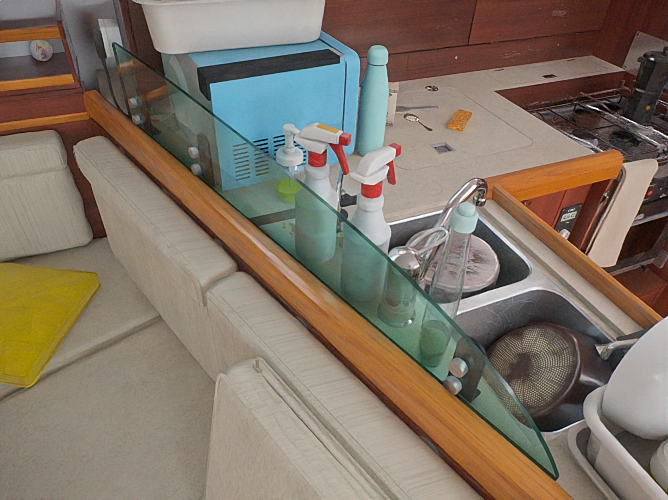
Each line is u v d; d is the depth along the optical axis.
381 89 1.184
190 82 1.110
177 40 1.034
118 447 1.153
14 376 1.221
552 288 0.967
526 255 1.040
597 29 1.920
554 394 0.823
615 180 1.387
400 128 1.436
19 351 1.257
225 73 0.979
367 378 0.825
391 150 0.770
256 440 0.737
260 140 1.122
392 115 1.420
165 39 1.028
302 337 0.874
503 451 0.650
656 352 0.591
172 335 1.407
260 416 0.741
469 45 1.732
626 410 0.616
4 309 1.329
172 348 1.371
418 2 1.557
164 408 1.230
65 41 1.359
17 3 1.495
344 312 0.827
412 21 1.588
